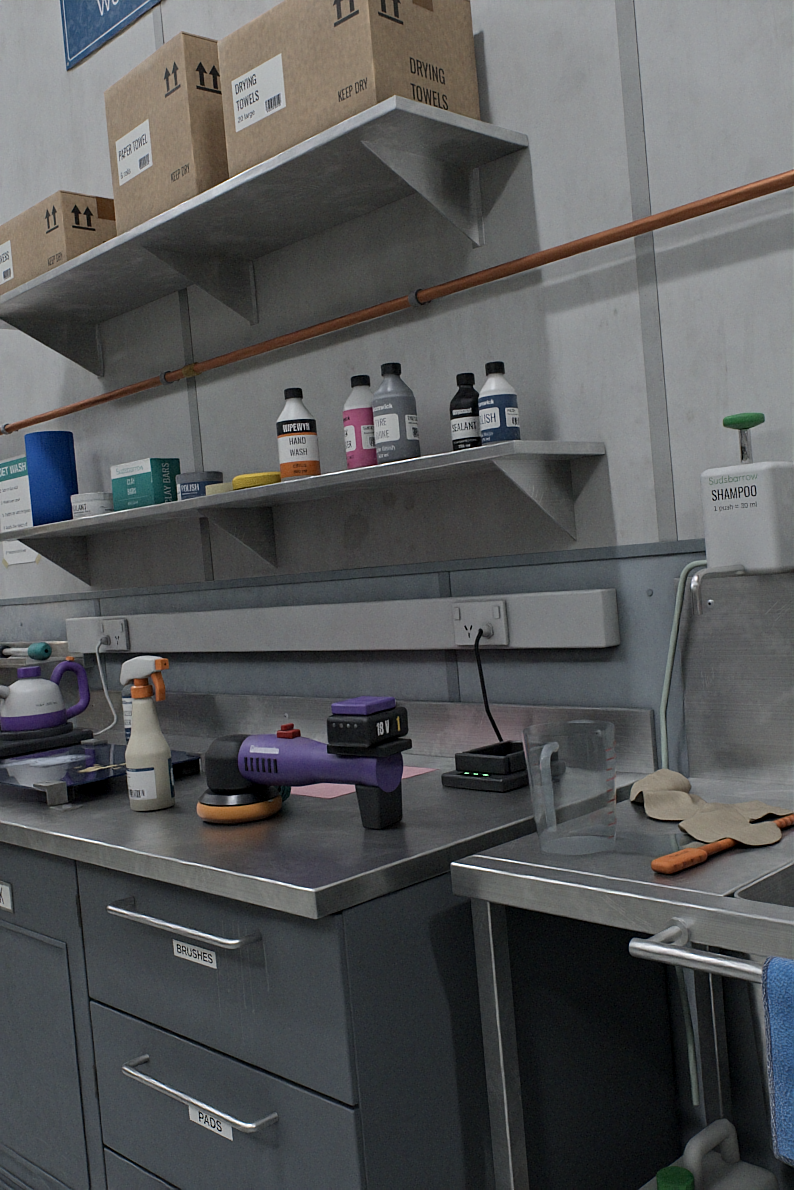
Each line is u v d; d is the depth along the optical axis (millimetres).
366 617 2180
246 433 2470
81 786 2138
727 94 1621
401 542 2160
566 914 1254
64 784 1961
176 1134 1632
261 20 1892
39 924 1884
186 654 2697
